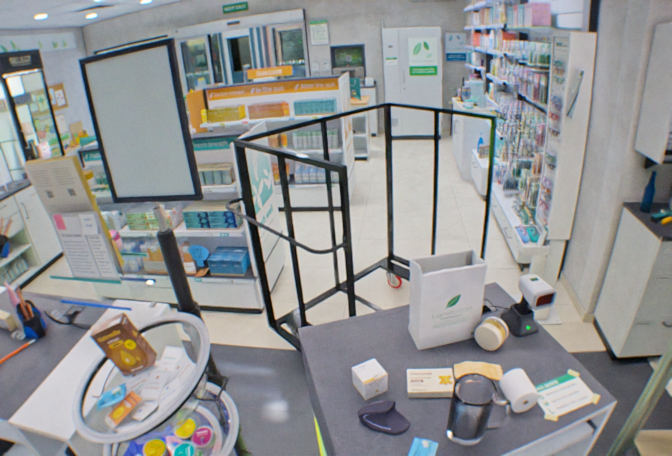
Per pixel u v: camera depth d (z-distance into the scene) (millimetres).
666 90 1555
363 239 3793
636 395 1846
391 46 6143
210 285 2789
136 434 597
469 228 3818
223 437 1948
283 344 2592
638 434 1423
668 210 1825
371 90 6771
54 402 941
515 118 3373
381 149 6465
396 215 4203
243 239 2972
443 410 884
